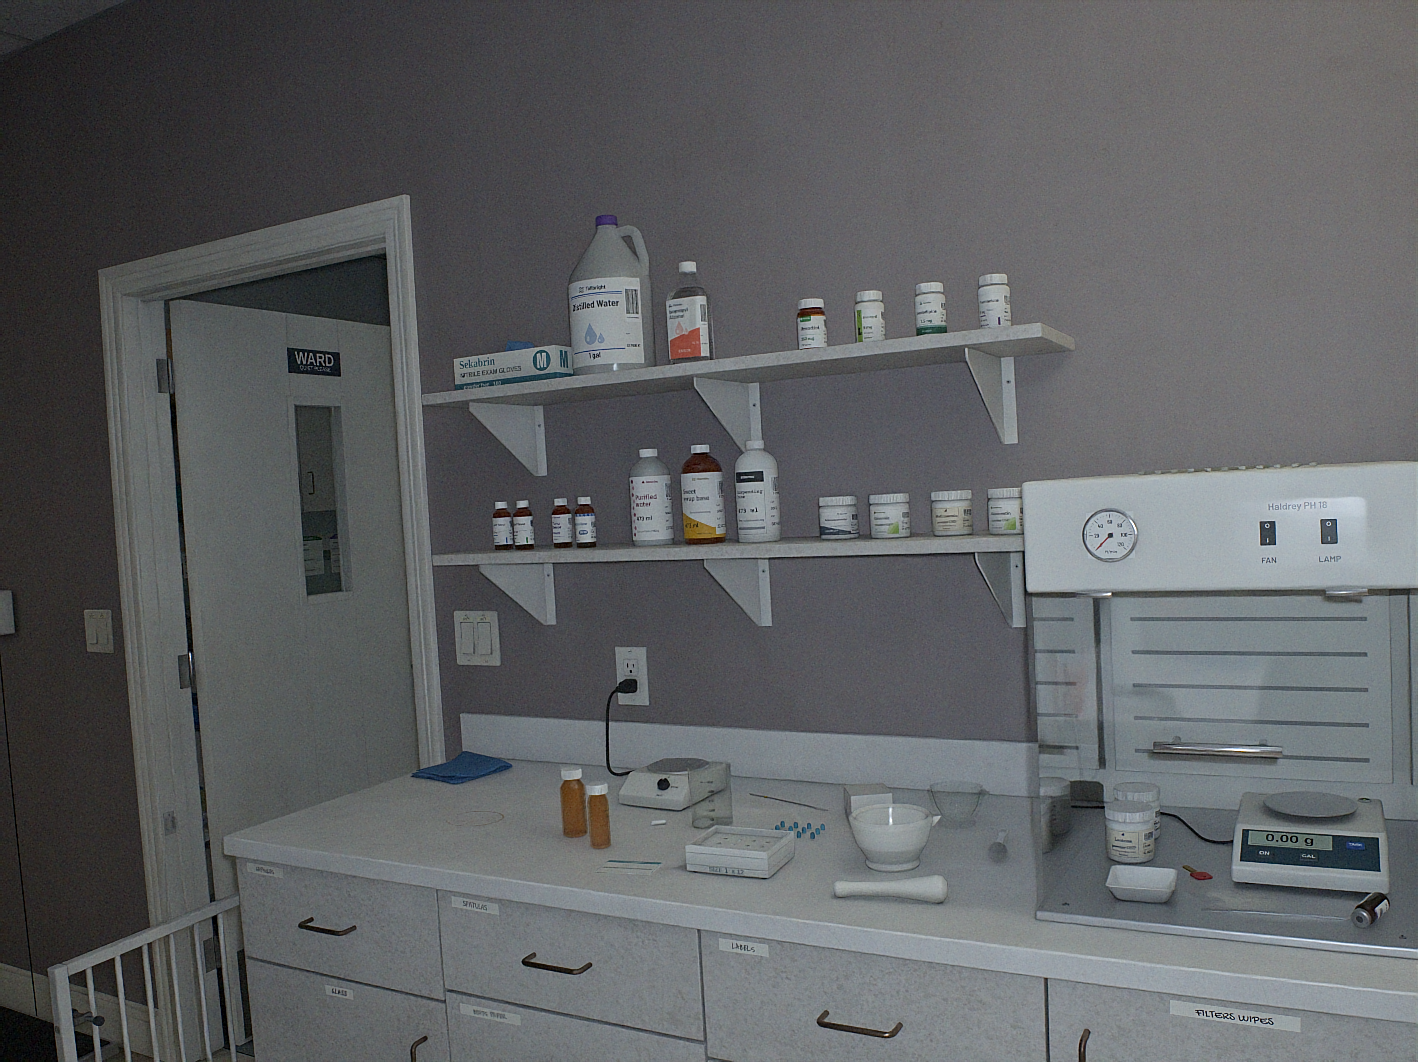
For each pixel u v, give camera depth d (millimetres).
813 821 1831
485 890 1650
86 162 2973
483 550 2252
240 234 2687
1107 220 1792
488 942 1682
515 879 1626
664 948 1538
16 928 3365
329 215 2545
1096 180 1796
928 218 1927
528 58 2288
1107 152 1785
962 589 1941
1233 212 1706
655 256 2179
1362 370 1638
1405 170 1594
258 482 3237
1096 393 1818
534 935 1641
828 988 1427
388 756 3652
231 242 2700
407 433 2479
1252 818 1473
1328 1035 1159
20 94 3099
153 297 2934
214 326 3118
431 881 1698
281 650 3291
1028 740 1904
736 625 2148
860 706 2041
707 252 2127
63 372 3070
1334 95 1630
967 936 1330
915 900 1456
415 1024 1764
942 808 1860
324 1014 1860
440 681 2497
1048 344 1720
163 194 2832
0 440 3233
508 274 2343
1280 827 1430
